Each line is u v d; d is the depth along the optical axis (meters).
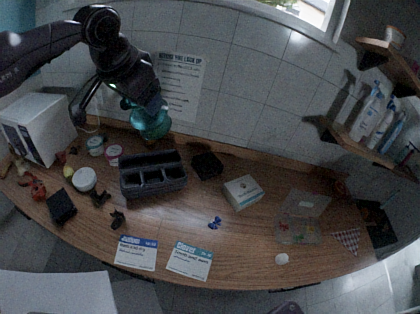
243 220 0.546
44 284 0.207
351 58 0.434
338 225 0.579
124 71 0.177
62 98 0.481
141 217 0.471
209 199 0.588
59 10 0.349
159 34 0.486
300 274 0.400
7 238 0.357
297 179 0.777
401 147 0.634
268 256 0.449
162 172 0.538
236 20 0.439
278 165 0.821
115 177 0.558
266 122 0.690
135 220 0.457
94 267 0.839
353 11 0.307
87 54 0.522
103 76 0.175
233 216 0.552
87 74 0.586
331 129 0.537
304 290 0.975
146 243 0.411
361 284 0.929
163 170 0.545
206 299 0.888
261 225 0.541
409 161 0.690
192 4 0.410
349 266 0.412
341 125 0.603
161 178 0.551
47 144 0.444
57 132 0.496
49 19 0.364
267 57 0.512
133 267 0.345
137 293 0.800
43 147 0.423
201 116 0.704
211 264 0.406
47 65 0.529
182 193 0.583
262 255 0.450
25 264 0.443
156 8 0.418
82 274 0.297
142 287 0.847
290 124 0.680
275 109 0.644
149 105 0.258
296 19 0.424
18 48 0.050
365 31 0.339
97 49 0.136
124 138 0.735
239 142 0.775
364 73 0.453
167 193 0.567
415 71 0.248
